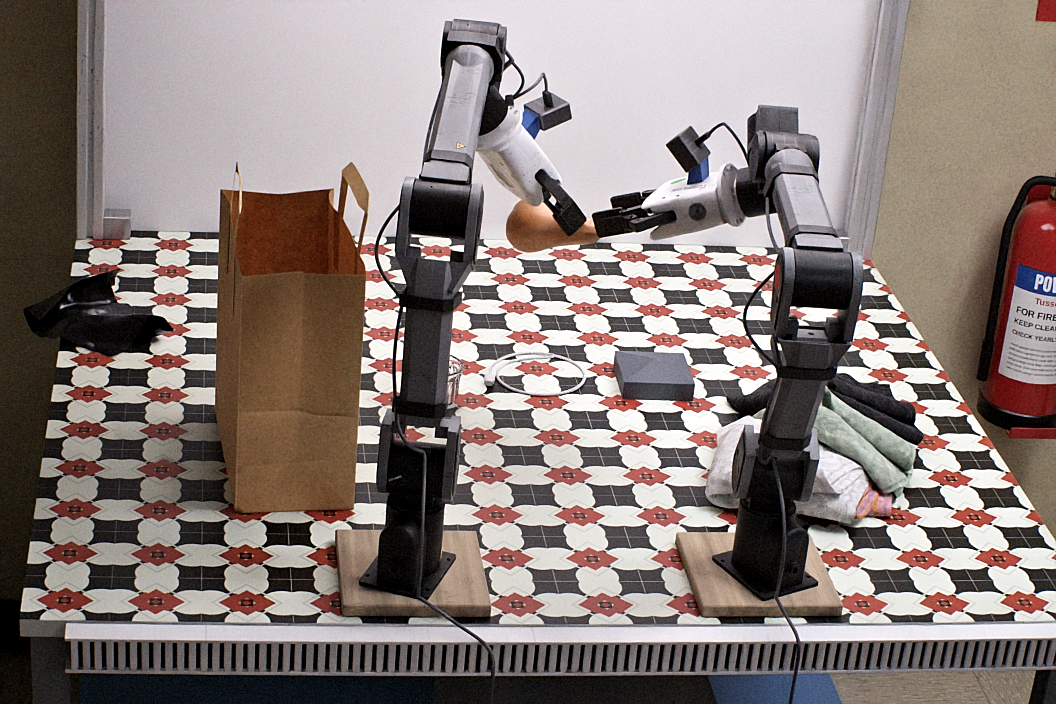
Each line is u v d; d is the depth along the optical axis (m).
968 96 3.546
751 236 3.383
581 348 3.003
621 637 2.352
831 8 3.236
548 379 2.906
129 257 3.158
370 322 3.023
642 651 2.353
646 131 3.285
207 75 3.160
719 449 2.664
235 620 2.312
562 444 2.741
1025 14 3.494
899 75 3.516
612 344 3.023
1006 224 3.535
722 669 2.377
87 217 3.199
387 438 2.325
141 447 2.641
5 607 3.750
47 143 3.400
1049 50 3.526
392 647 2.311
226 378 2.593
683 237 3.369
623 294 3.182
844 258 2.209
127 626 2.288
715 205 2.523
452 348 2.969
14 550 3.708
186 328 2.957
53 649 2.308
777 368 2.242
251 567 2.412
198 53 3.144
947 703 3.875
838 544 2.567
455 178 2.285
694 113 3.282
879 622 2.414
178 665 2.288
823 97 3.297
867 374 3.003
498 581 2.430
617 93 3.253
